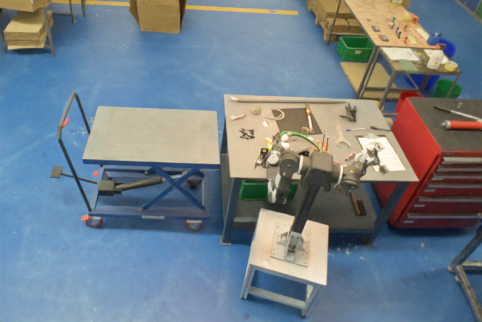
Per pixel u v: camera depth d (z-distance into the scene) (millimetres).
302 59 4928
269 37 5327
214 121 2726
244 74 4586
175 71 4550
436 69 3543
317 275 2198
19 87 4136
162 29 5230
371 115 2879
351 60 4947
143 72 4496
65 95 4079
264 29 5502
